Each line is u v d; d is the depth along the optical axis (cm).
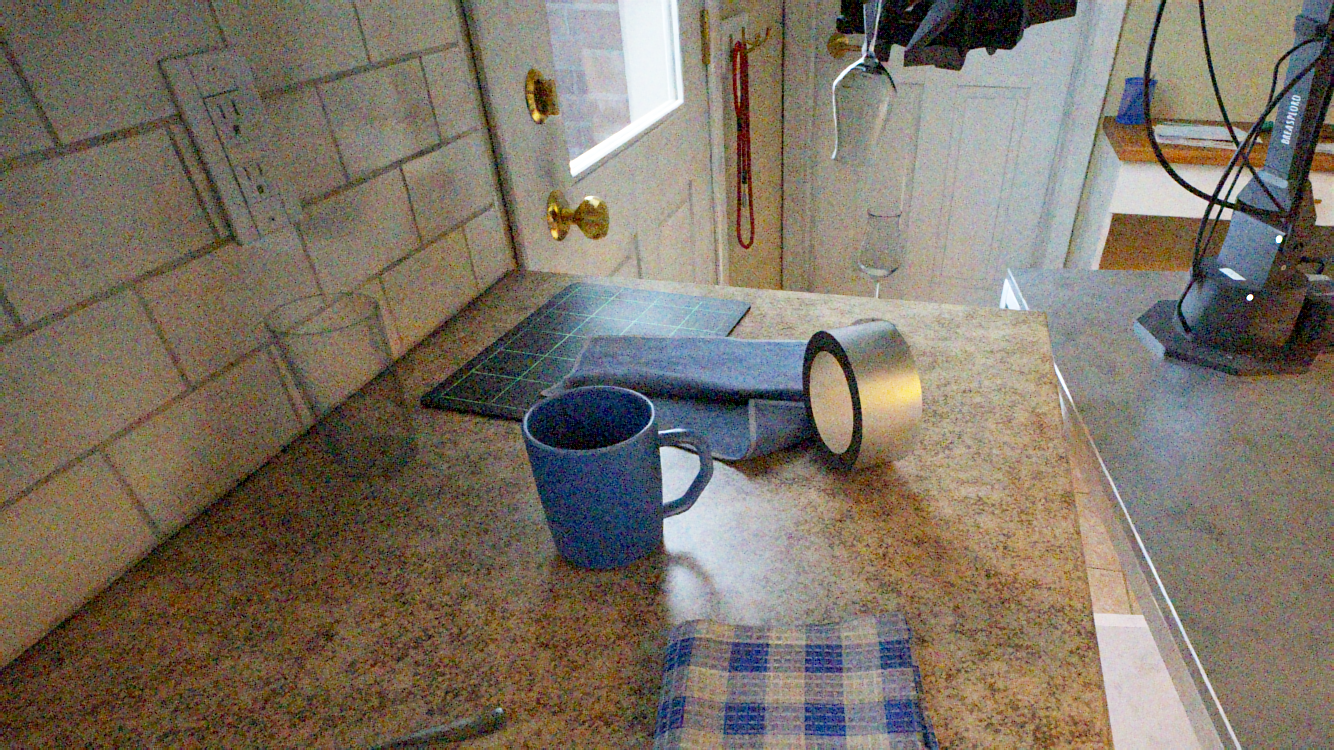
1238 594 61.4
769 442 61.7
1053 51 221.5
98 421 48.5
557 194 103.3
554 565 52.4
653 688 44.3
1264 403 84.9
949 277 268.0
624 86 164.8
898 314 84.5
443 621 48.3
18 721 42.3
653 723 42.4
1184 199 197.0
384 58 68.4
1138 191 197.8
